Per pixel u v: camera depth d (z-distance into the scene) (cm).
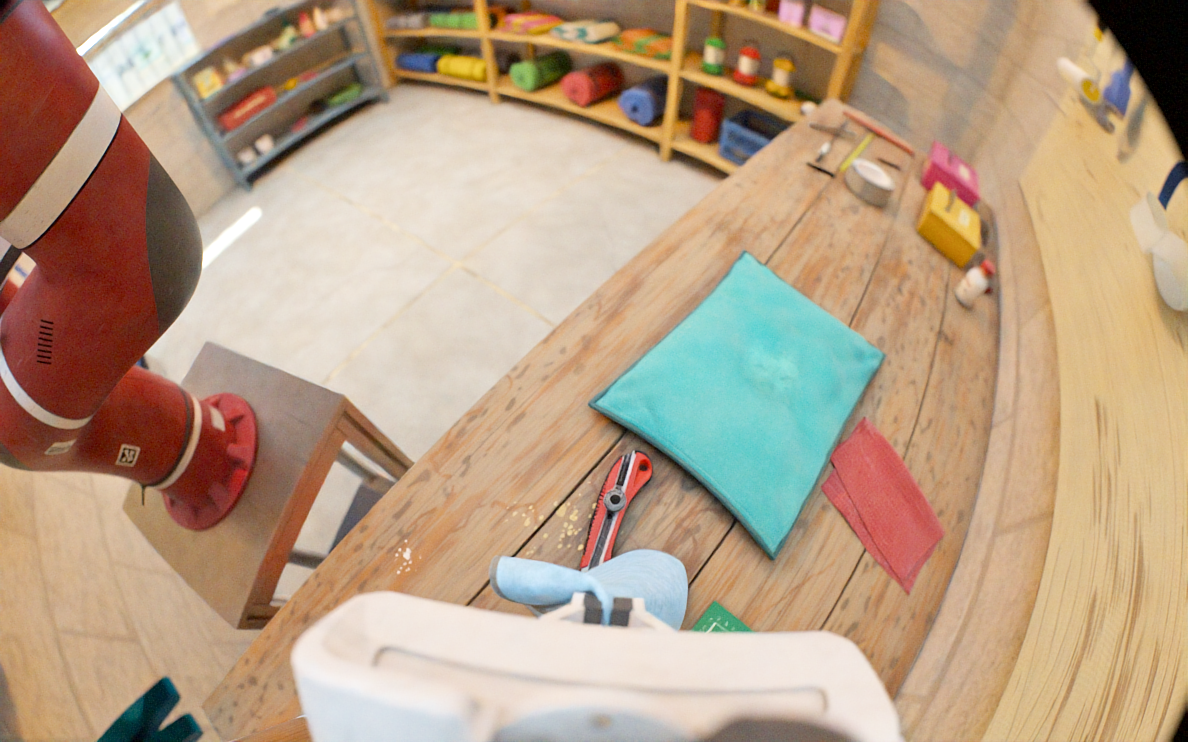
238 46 154.2
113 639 47.1
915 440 43.0
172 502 45.2
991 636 23.6
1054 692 10.7
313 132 253.4
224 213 221.5
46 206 8.5
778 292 48.2
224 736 34.2
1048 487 24.8
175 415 37.3
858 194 61.5
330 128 251.0
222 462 45.0
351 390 151.2
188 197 210.1
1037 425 30.8
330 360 157.7
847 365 44.1
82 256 13.0
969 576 32.9
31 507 42.3
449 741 8.6
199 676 63.4
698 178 188.0
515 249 172.5
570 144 205.2
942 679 27.0
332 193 207.6
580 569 40.4
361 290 171.0
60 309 14.2
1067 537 17.7
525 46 216.7
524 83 206.7
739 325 46.5
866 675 10.2
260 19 140.2
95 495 68.6
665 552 39.9
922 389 45.6
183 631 69.9
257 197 221.5
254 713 35.8
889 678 32.7
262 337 167.1
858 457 42.7
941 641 31.1
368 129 239.1
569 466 45.3
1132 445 11.0
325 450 50.6
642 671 12.0
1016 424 36.1
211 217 223.3
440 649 12.7
